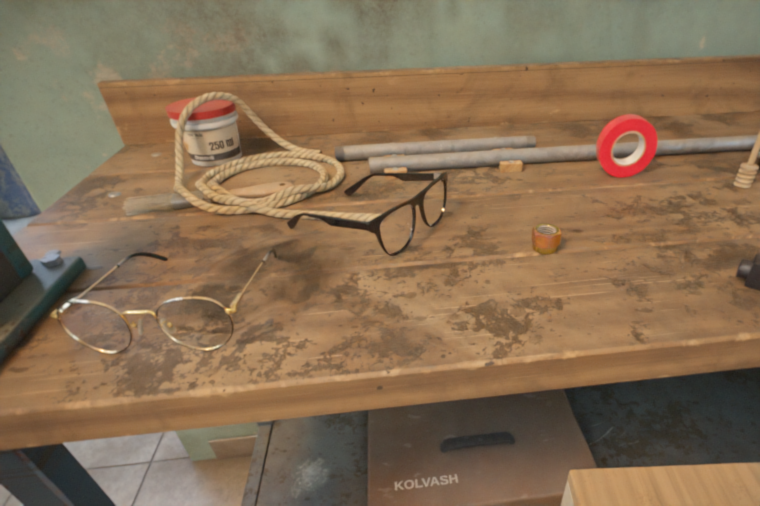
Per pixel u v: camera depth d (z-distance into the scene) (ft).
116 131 2.523
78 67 2.324
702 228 1.683
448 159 2.116
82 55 2.296
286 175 2.124
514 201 1.880
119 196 1.964
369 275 1.468
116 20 2.230
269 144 2.464
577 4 2.442
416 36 2.435
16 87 2.341
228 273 1.481
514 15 2.435
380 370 1.137
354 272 1.482
